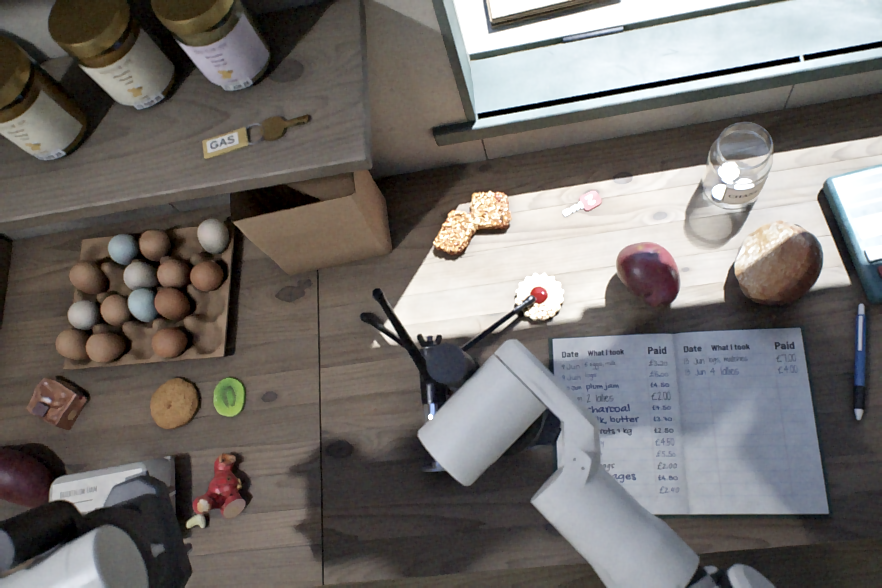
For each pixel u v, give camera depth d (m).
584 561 0.874
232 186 0.715
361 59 0.725
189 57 0.767
